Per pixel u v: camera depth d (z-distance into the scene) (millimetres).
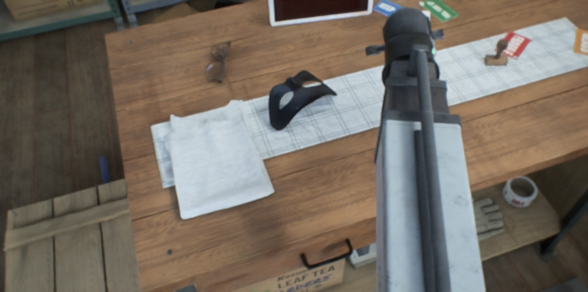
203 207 910
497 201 1643
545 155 992
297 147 1016
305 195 942
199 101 1109
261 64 1185
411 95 608
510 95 1102
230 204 920
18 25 2440
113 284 1301
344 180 963
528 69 1153
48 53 2449
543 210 1618
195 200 923
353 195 940
